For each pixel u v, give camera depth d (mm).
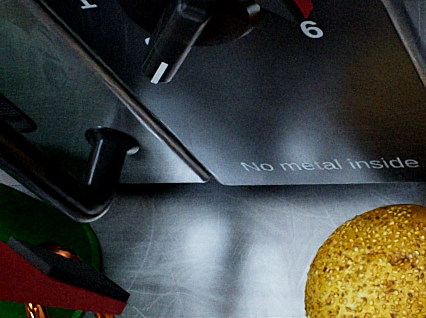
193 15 260
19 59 360
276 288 412
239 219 439
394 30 288
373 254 358
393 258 354
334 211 417
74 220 385
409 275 347
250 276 422
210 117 369
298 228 422
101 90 369
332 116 347
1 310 432
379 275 351
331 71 318
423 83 312
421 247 352
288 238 422
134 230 466
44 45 346
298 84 331
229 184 425
